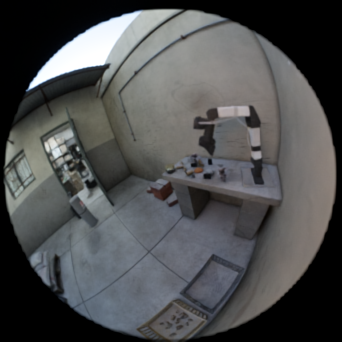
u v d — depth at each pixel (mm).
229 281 489
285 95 235
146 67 859
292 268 73
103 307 337
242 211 667
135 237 1167
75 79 928
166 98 1001
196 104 849
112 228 1364
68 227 1517
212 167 903
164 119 1193
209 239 918
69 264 747
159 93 1010
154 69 832
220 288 464
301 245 90
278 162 574
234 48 316
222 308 294
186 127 1069
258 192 501
